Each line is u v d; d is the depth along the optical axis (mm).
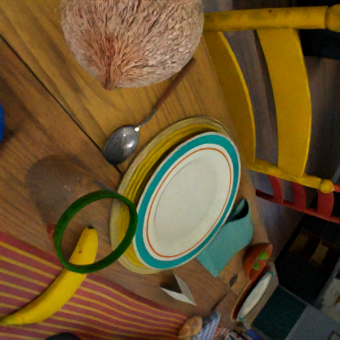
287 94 462
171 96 357
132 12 161
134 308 484
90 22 165
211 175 475
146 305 509
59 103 260
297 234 4281
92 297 392
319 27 309
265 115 2116
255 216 727
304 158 550
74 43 186
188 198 452
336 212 4127
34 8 206
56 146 272
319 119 3169
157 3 162
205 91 399
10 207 259
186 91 372
